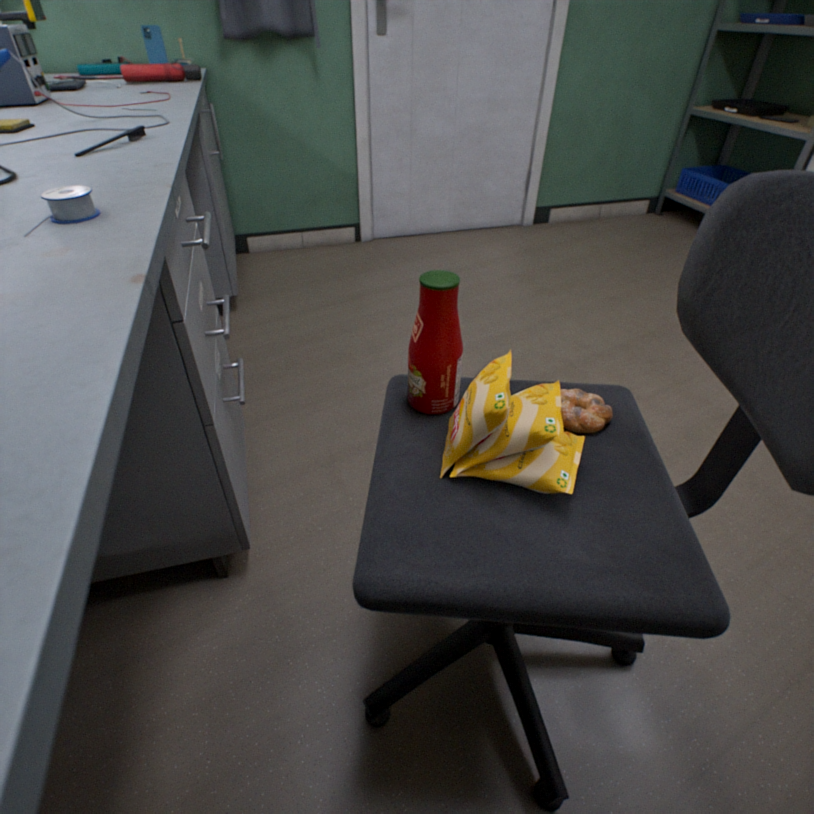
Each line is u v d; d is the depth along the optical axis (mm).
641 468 688
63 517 248
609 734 884
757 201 572
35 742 184
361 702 927
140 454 870
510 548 590
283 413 1581
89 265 489
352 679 959
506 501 645
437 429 754
